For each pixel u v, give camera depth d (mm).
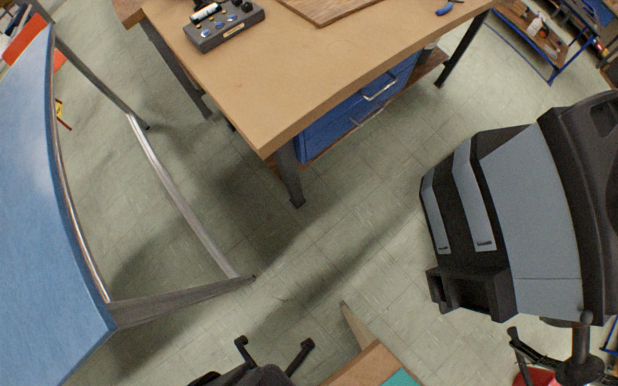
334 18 444
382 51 428
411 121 1288
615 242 241
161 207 1157
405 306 1025
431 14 473
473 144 724
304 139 546
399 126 1278
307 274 1073
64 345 187
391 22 456
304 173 1204
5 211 239
